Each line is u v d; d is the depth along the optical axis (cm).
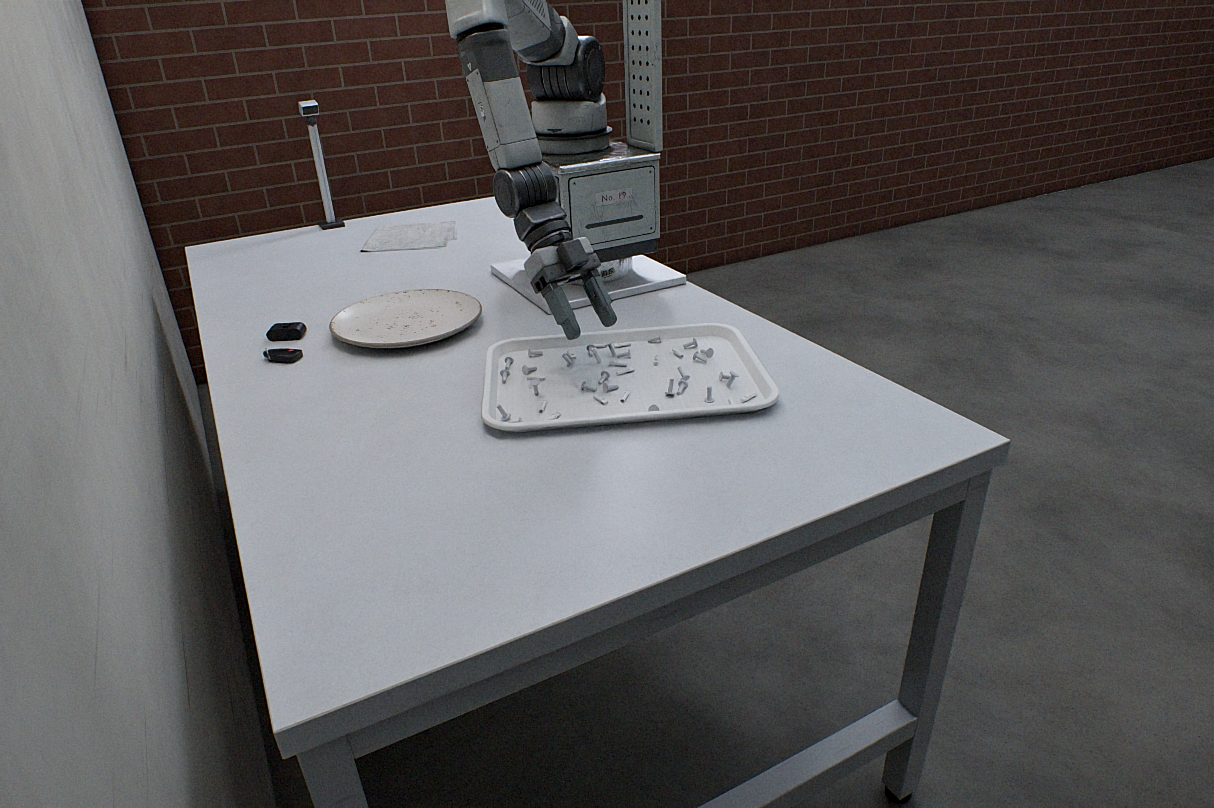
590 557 82.1
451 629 73.5
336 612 76.2
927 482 93.7
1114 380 263.6
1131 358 278.0
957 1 394.7
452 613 75.5
